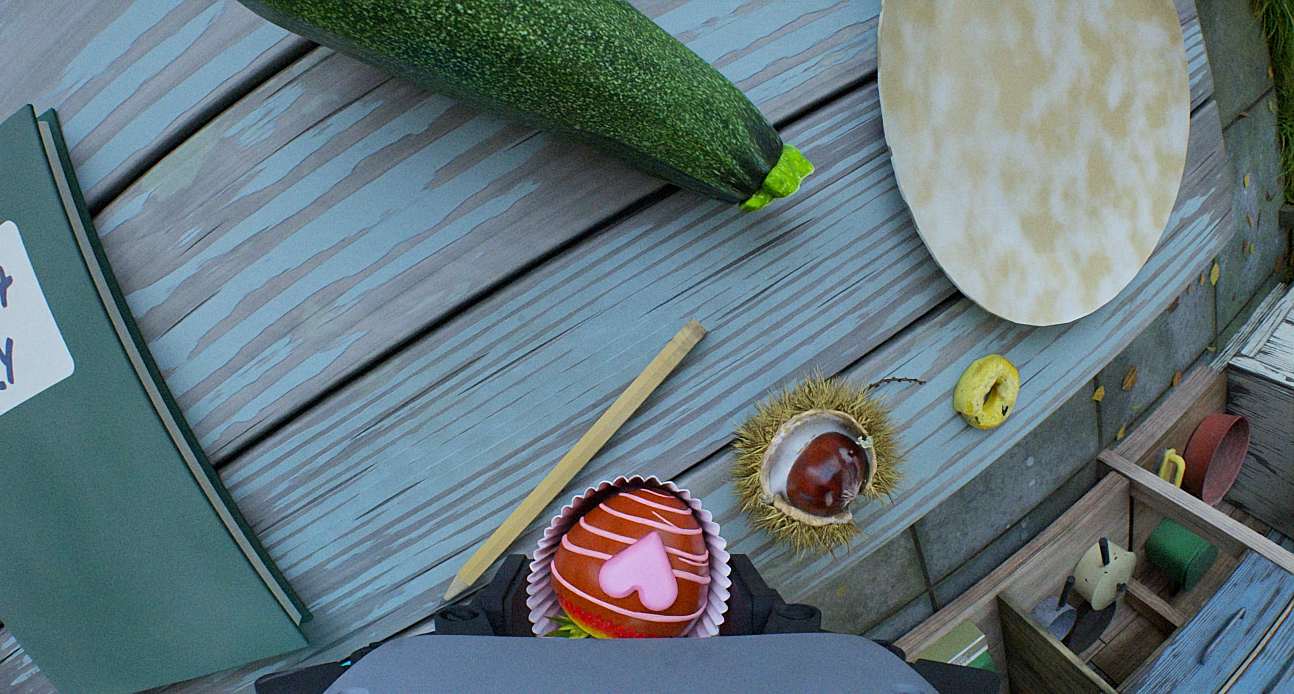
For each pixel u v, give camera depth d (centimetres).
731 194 18.2
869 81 22.1
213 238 17.4
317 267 18.6
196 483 17.5
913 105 20.9
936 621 124.0
